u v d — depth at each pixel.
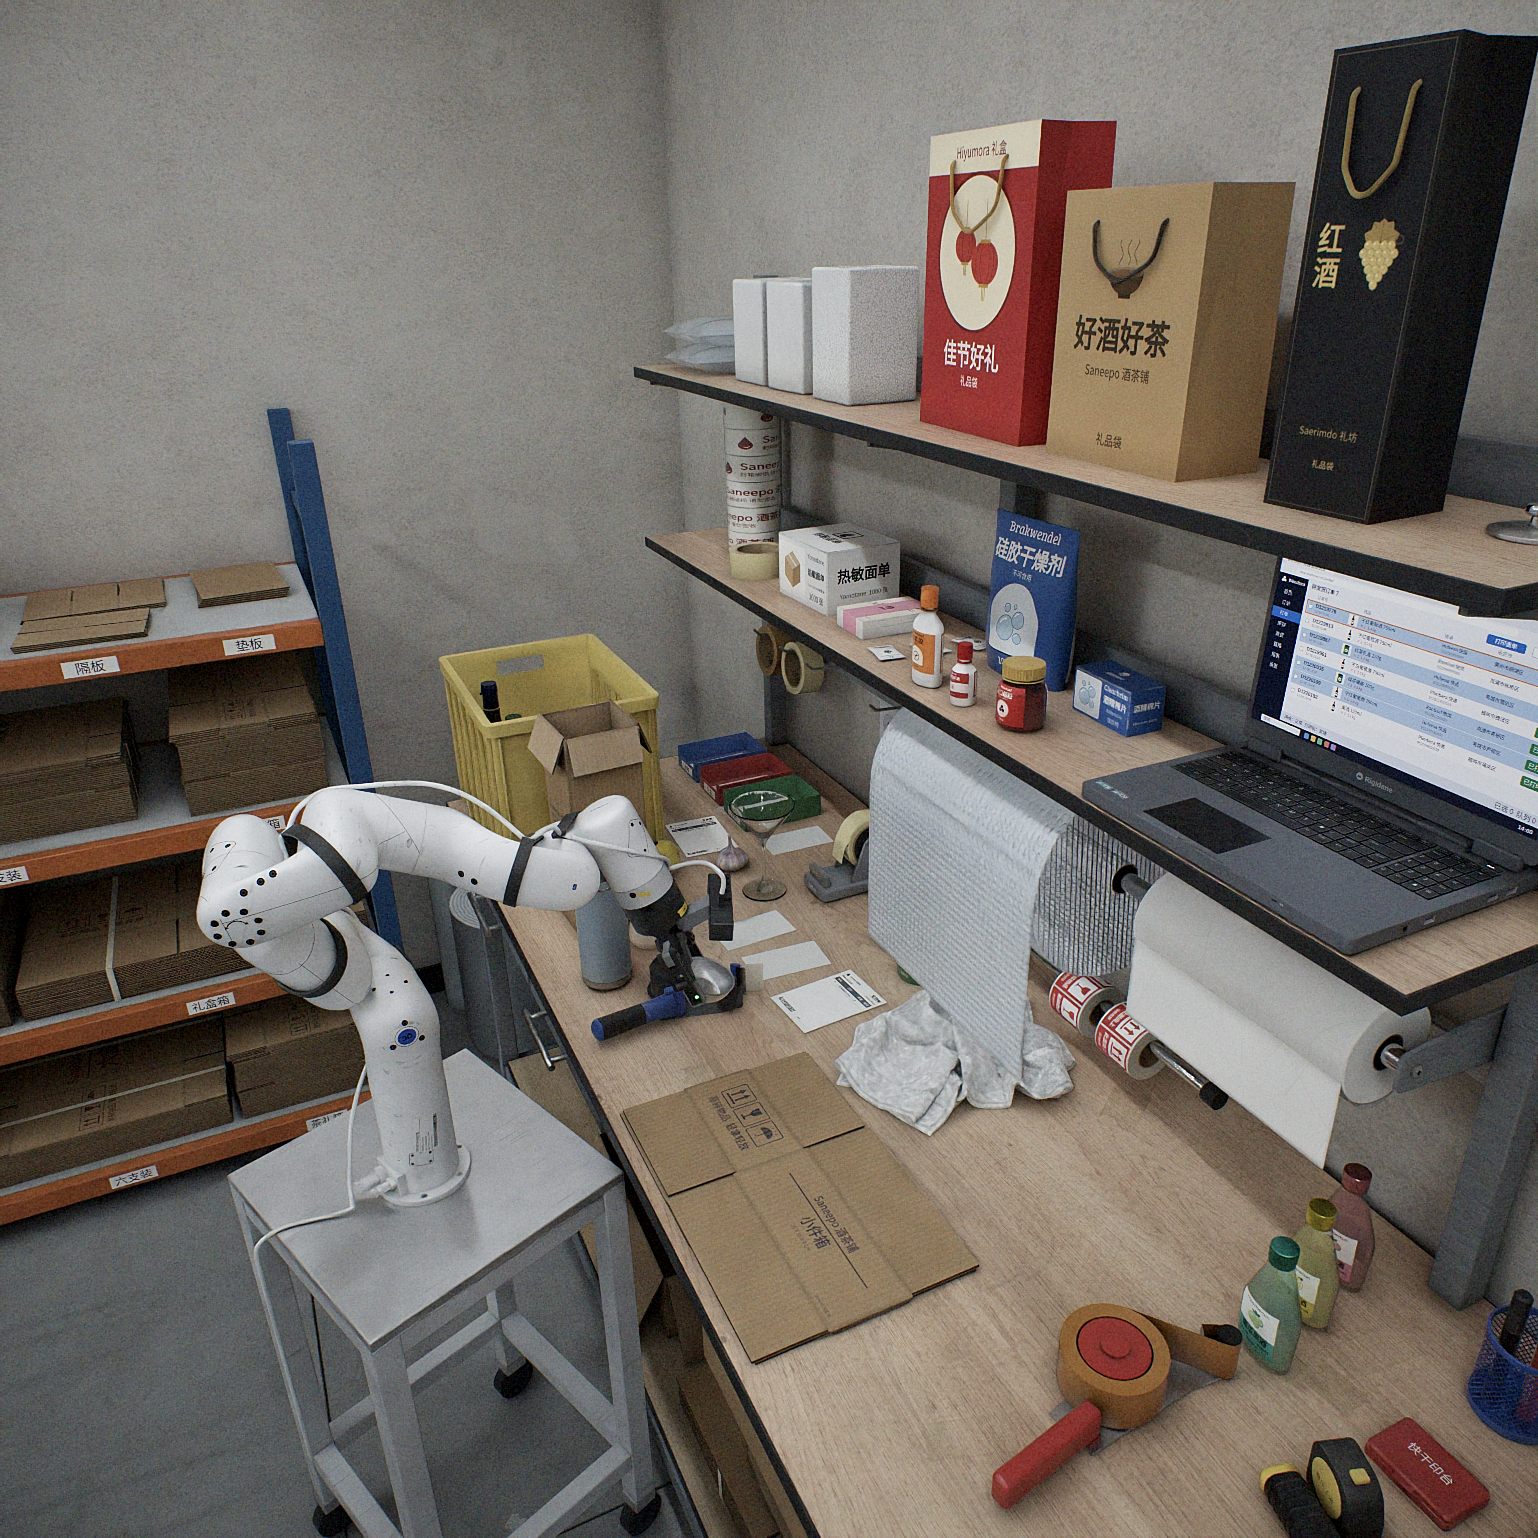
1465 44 0.859
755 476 2.227
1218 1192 1.448
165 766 2.614
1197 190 1.086
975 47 1.695
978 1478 1.121
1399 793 1.205
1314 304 1.000
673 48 2.624
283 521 2.710
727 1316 1.286
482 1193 1.592
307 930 1.387
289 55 2.395
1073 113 1.544
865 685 2.283
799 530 2.033
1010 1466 1.083
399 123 2.522
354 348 2.642
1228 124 1.328
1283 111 1.261
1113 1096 1.611
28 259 2.332
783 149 2.262
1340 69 0.938
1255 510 1.057
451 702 2.362
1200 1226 1.399
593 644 2.417
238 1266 2.444
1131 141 1.463
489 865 1.341
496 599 2.993
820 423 1.670
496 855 1.342
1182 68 1.370
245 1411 2.140
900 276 1.694
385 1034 1.463
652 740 2.159
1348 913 1.038
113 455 2.516
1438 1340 1.251
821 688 2.576
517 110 2.610
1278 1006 1.199
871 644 1.798
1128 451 1.229
